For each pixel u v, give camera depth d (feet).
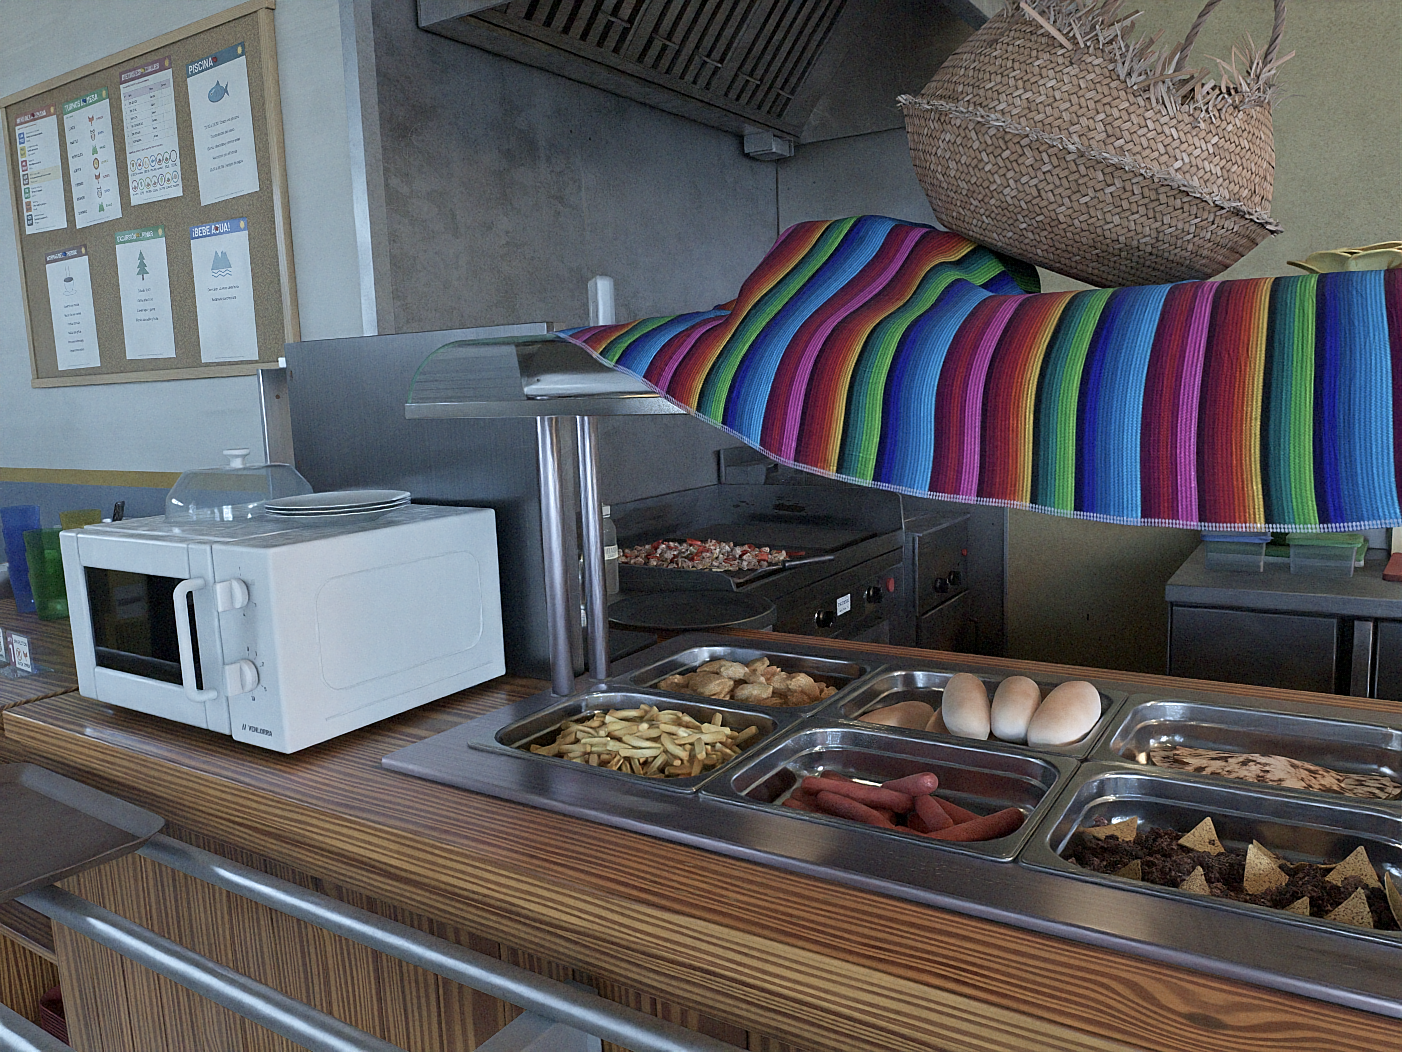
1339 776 3.719
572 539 4.966
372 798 3.665
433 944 3.185
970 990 2.395
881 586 9.038
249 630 4.029
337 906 3.437
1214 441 2.592
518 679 5.084
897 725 4.305
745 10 8.826
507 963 3.073
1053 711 3.913
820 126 10.537
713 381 3.382
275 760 4.079
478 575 4.828
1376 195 8.174
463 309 7.287
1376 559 8.025
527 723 4.298
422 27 6.777
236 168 7.117
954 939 2.615
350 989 3.832
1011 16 3.189
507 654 5.160
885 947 2.591
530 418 4.859
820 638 5.649
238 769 3.994
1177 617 7.518
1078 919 2.609
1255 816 3.291
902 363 3.046
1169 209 2.946
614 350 3.686
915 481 3.034
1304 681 7.127
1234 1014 2.261
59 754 4.617
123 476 8.570
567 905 3.017
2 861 3.798
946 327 3.041
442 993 3.542
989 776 3.754
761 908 2.807
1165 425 2.645
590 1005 2.847
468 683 4.812
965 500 2.954
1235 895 2.858
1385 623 6.820
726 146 10.095
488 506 5.086
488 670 4.919
